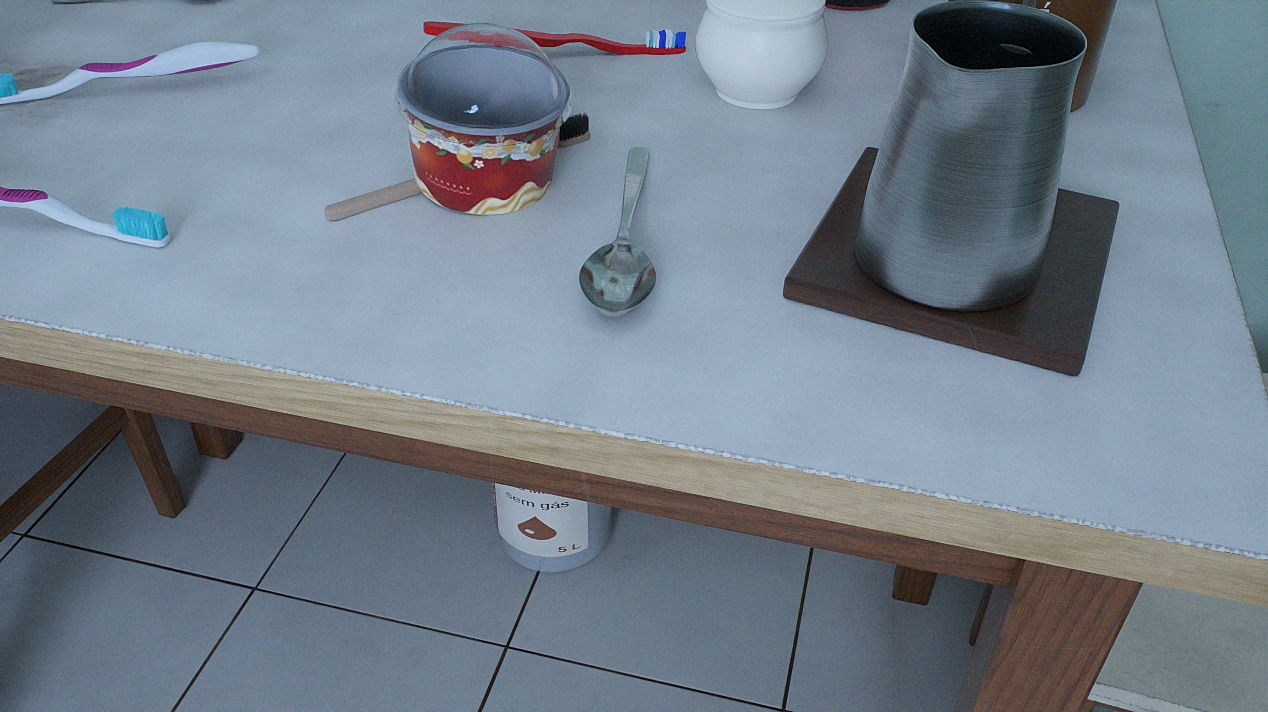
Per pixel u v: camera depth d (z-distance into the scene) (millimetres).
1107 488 480
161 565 1415
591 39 806
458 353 543
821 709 1270
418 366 535
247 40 825
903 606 1386
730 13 709
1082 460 493
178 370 547
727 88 742
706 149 708
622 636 1343
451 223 635
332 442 646
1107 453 497
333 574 1408
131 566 1413
